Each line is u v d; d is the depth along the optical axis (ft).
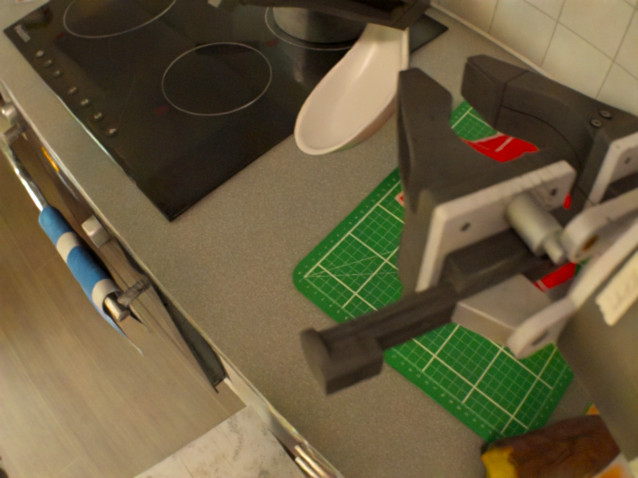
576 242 0.343
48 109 2.182
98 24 2.488
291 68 2.238
